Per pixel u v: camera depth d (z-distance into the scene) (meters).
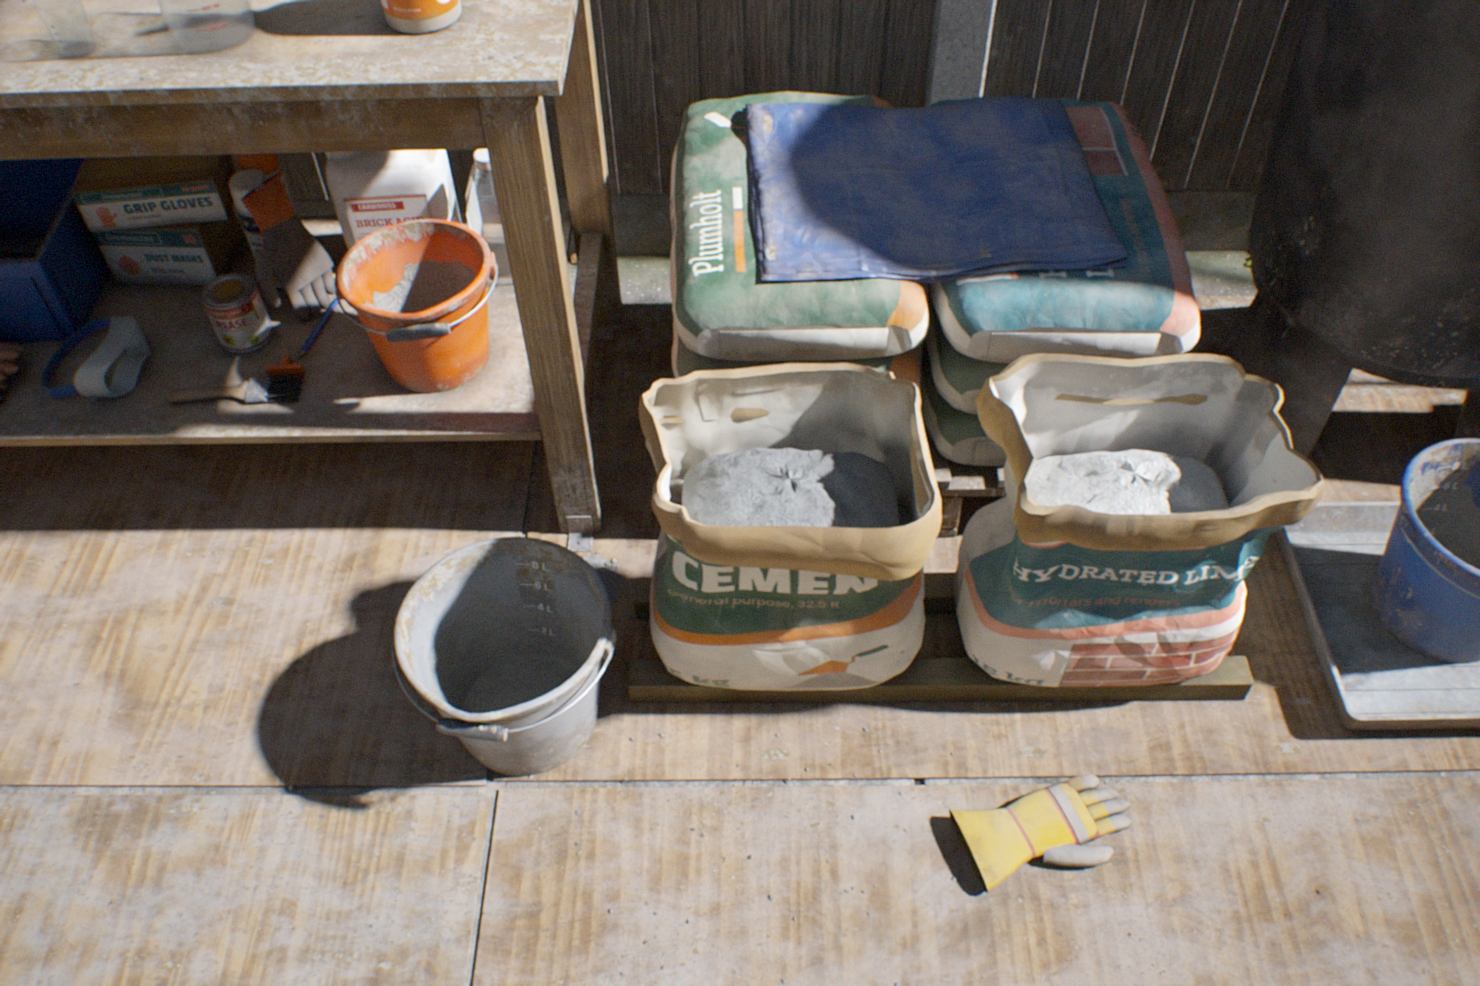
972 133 1.947
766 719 1.824
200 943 1.610
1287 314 1.954
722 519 1.593
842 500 1.614
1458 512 1.919
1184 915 1.621
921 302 1.731
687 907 1.638
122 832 1.714
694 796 1.744
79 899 1.650
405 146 1.497
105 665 1.897
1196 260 2.519
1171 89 2.254
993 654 1.735
